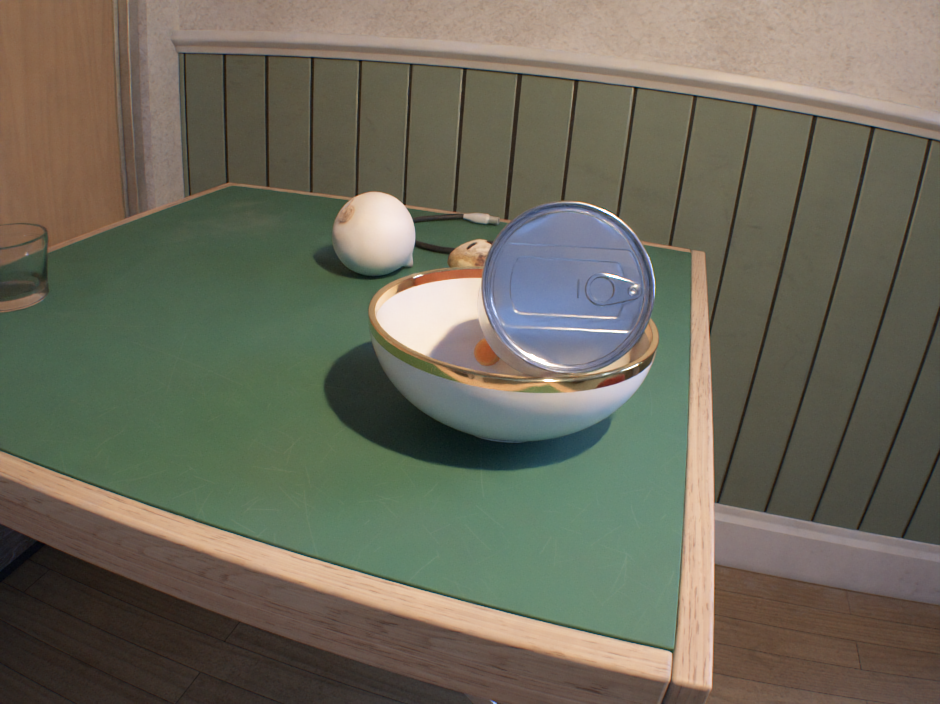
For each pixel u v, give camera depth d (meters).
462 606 0.345
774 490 1.330
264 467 0.437
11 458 0.416
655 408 0.545
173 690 1.035
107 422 0.466
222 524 0.384
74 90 1.145
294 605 0.361
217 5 1.270
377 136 1.281
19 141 1.055
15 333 0.577
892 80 0.998
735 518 1.369
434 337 0.559
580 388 0.411
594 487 0.445
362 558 0.371
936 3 0.929
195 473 0.424
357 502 0.414
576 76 1.134
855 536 1.311
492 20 1.147
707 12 1.046
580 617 0.342
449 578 0.362
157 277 0.722
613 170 1.185
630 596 0.358
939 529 1.256
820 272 1.147
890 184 1.056
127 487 0.404
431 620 0.336
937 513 1.245
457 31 1.171
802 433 1.268
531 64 1.140
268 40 1.241
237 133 1.360
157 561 0.383
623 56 1.112
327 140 1.312
